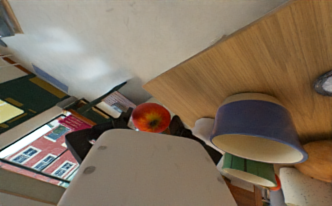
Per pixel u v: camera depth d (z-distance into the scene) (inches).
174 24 27.82
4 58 101.29
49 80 107.38
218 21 24.06
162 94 9.69
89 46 46.65
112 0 29.06
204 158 3.60
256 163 7.70
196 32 27.32
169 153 3.34
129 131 4.07
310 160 6.20
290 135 3.92
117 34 36.64
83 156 3.20
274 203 13.02
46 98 111.28
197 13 24.38
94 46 45.46
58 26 44.48
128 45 38.40
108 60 49.01
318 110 5.57
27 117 99.15
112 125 4.84
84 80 75.80
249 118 4.61
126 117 5.30
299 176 9.79
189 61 6.24
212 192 2.52
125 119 5.35
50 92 114.35
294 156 4.33
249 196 117.72
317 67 4.31
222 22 23.93
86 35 42.40
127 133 3.90
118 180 2.26
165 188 2.29
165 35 30.82
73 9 35.71
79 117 38.52
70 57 59.45
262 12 20.61
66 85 99.57
